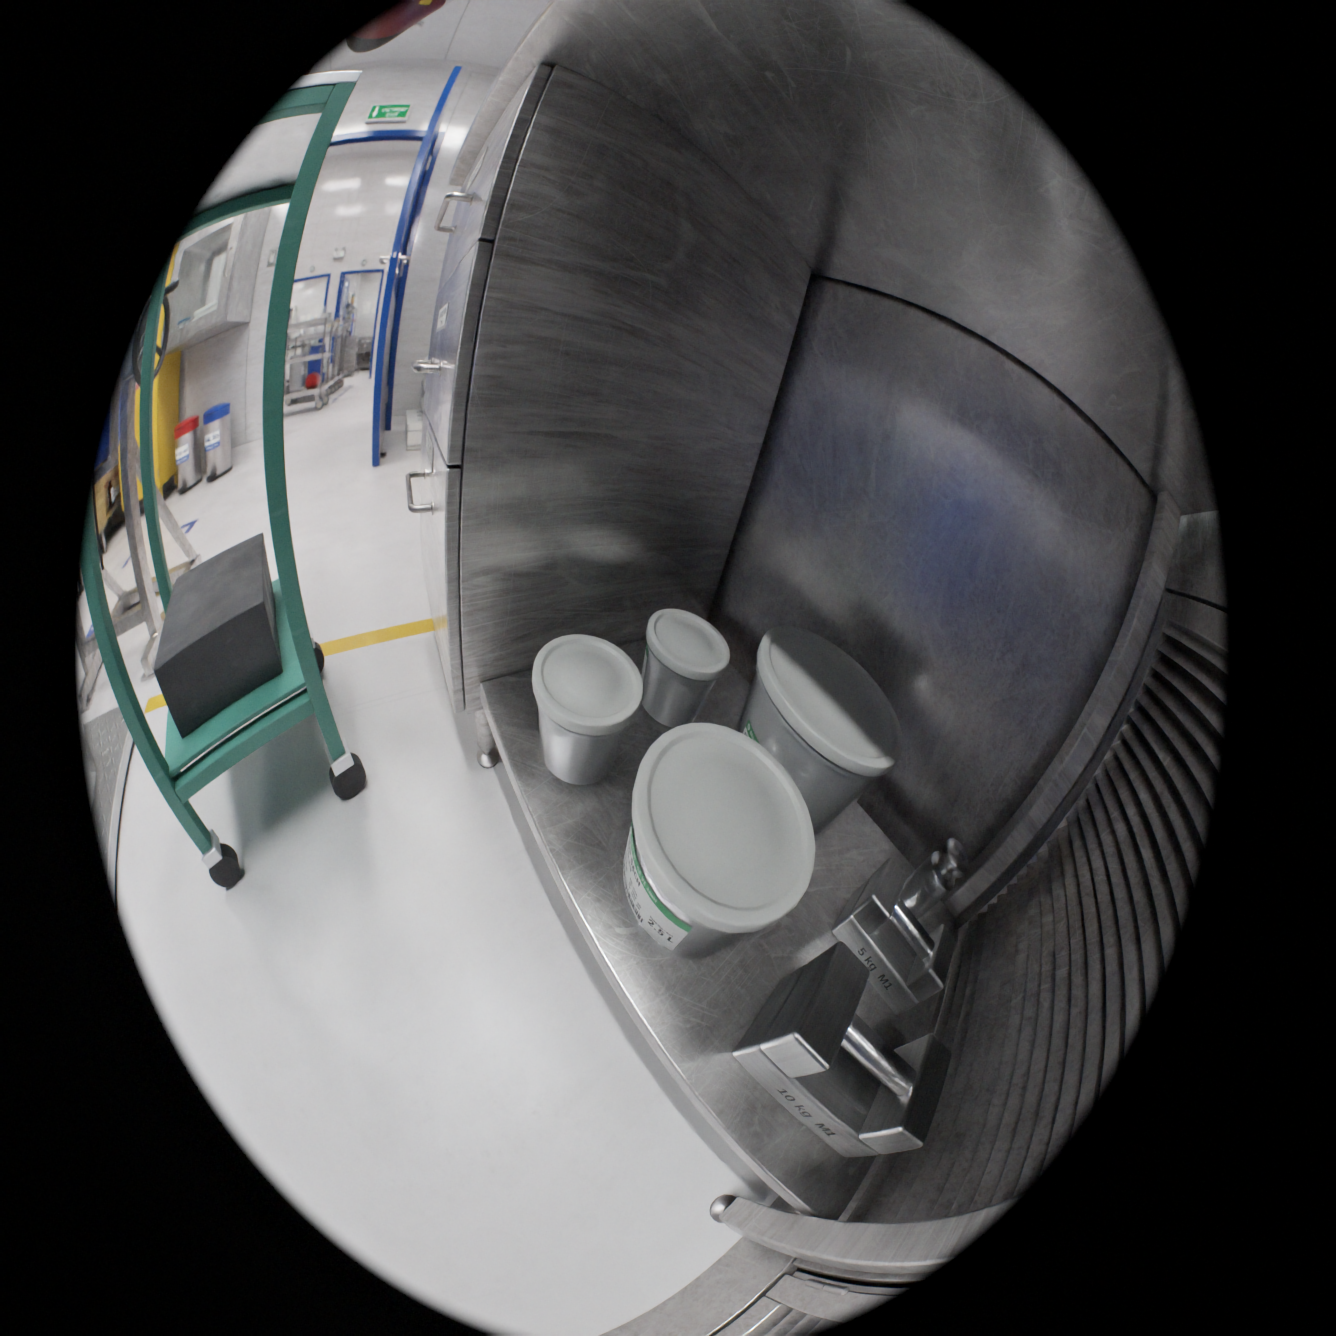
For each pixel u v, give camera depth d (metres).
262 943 0.195
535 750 0.427
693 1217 0.162
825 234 0.319
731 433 0.548
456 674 0.444
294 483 1.124
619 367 0.374
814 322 0.496
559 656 0.407
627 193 0.248
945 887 0.325
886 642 0.517
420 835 0.462
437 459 0.370
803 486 0.593
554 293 0.281
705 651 0.504
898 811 0.518
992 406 0.300
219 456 0.871
